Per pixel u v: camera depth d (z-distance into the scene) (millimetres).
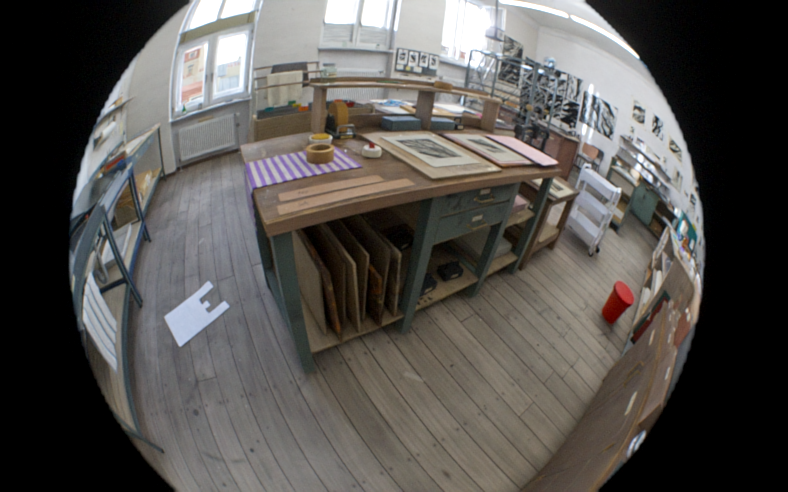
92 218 615
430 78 4289
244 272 1726
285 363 1280
